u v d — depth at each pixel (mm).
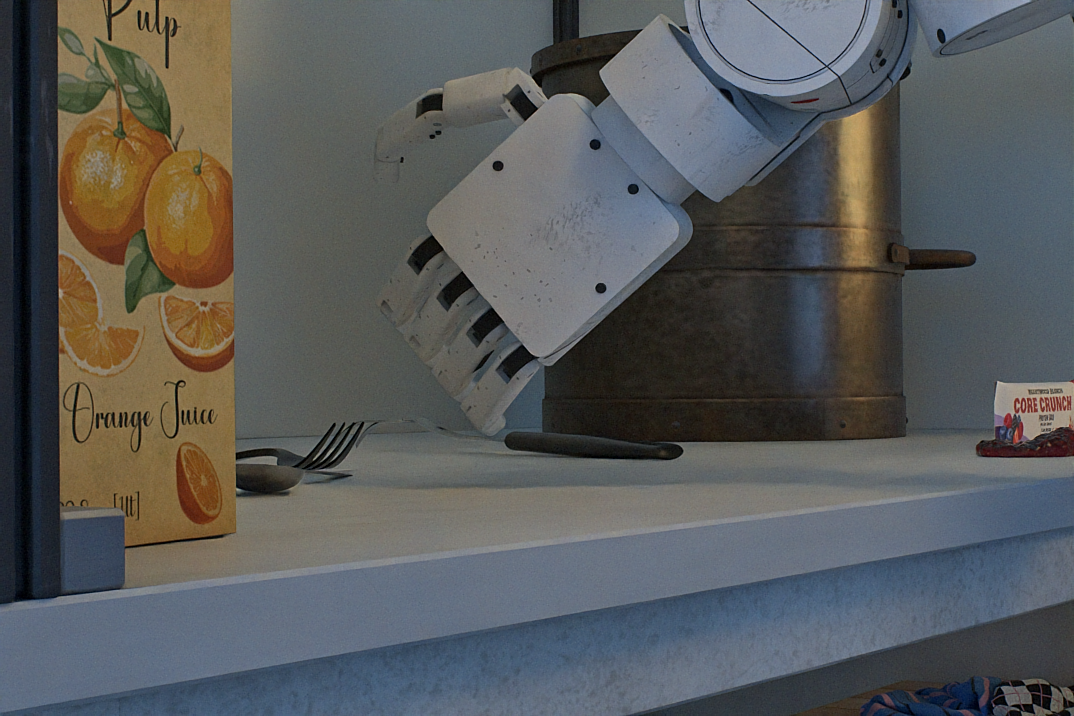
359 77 1822
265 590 484
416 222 1887
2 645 419
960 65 1841
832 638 750
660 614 651
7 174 422
